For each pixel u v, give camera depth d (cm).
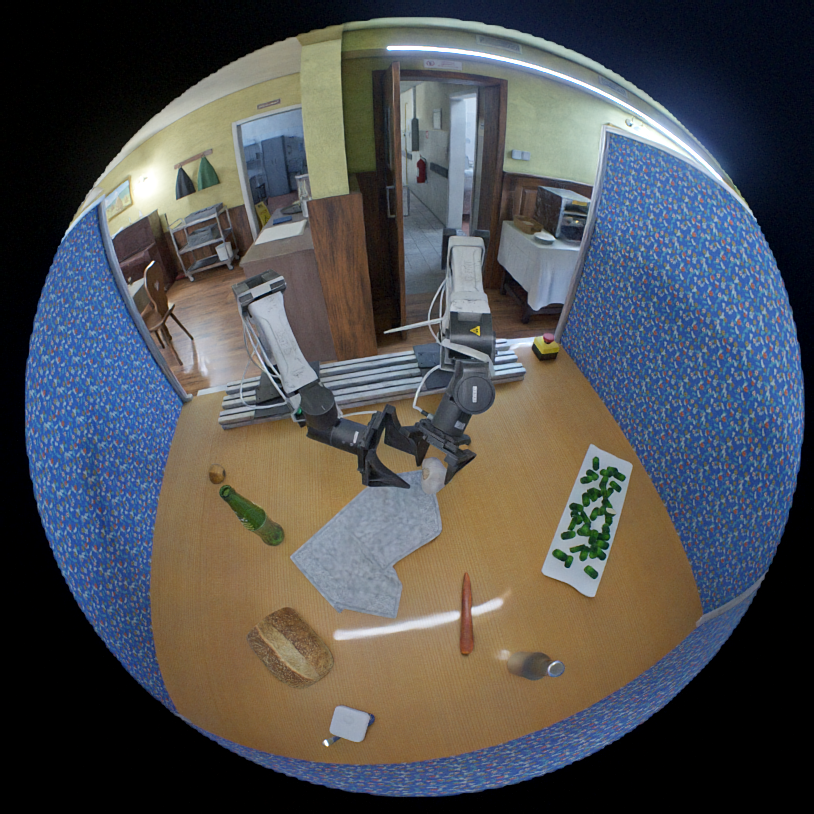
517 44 92.2
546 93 155.5
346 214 151.7
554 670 32.4
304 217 218.5
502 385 96.4
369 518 69.3
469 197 426.6
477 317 50.1
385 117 158.7
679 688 15.8
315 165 128.4
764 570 22.4
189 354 251.3
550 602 55.6
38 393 25.3
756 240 22.8
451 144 331.8
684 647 35.7
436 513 70.0
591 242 79.6
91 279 43.6
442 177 399.3
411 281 317.5
